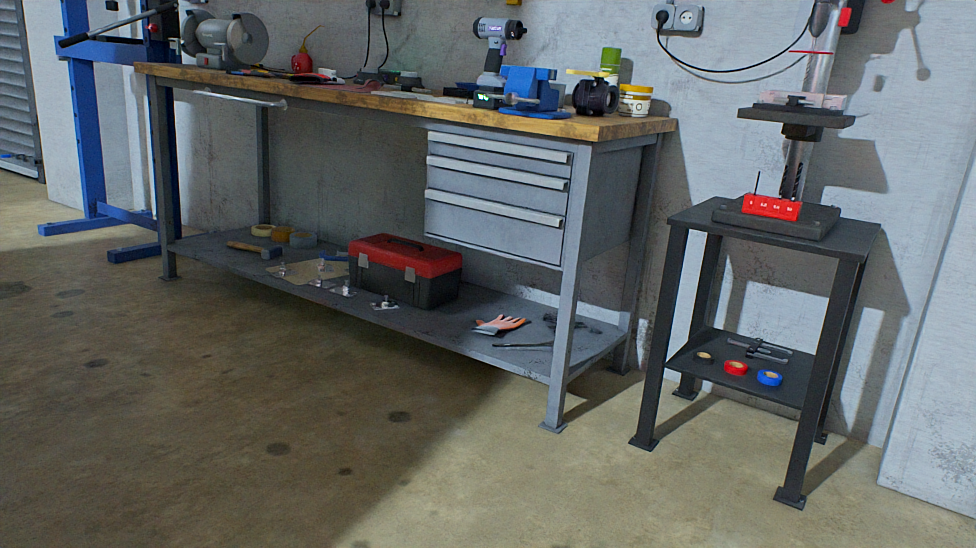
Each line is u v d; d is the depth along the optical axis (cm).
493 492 171.5
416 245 251.0
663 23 212.4
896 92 188.1
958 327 171.4
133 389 206.3
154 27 294.3
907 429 182.5
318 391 213.6
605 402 221.9
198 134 358.2
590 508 168.7
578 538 157.8
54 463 169.8
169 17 296.1
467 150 199.0
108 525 150.4
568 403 219.1
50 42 370.8
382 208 299.3
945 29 179.7
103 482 164.1
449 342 218.2
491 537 155.7
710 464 192.2
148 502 158.4
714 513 171.1
